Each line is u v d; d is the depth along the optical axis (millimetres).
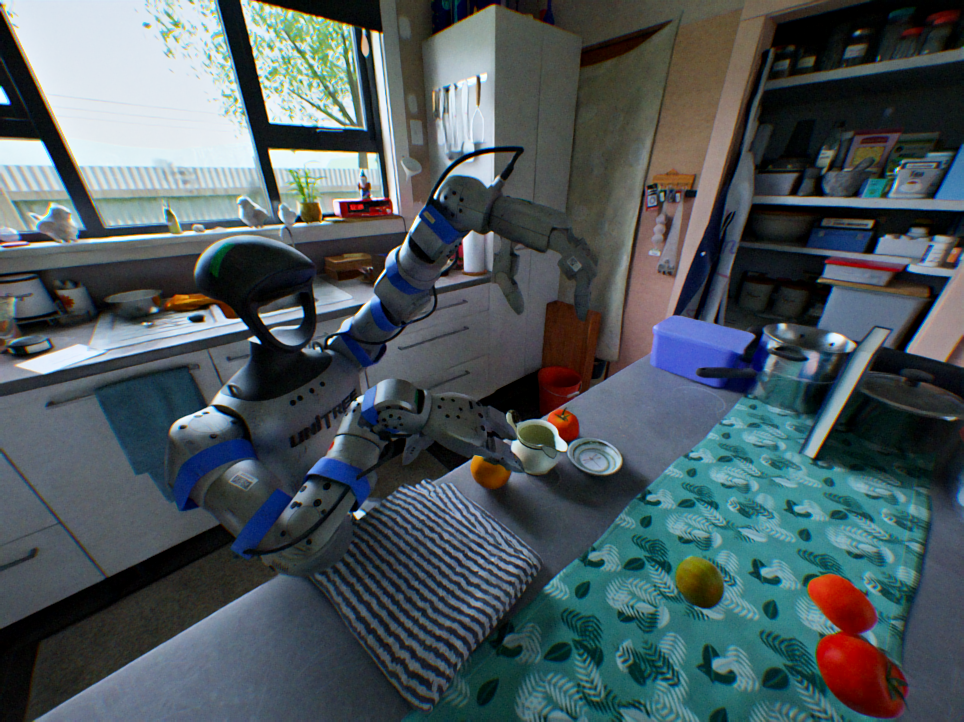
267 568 1398
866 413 691
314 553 336
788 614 425
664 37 1517
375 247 2016
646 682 368
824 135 1781
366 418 420
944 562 481
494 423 513
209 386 1205
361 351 603
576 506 568
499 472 569
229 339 1173
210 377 1197
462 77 1668
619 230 1940
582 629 412
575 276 362
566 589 452
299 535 337
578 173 2022
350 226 1852
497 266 409
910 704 352
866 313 1409
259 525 348
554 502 575
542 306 2310
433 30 1828
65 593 1145
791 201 1464
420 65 1846
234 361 1227
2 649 1153
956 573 467
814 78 1354
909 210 1649
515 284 430
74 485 1065
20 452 967
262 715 349
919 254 1382
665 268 1757
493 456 468
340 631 413
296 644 402
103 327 1212
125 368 1048
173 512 1269
